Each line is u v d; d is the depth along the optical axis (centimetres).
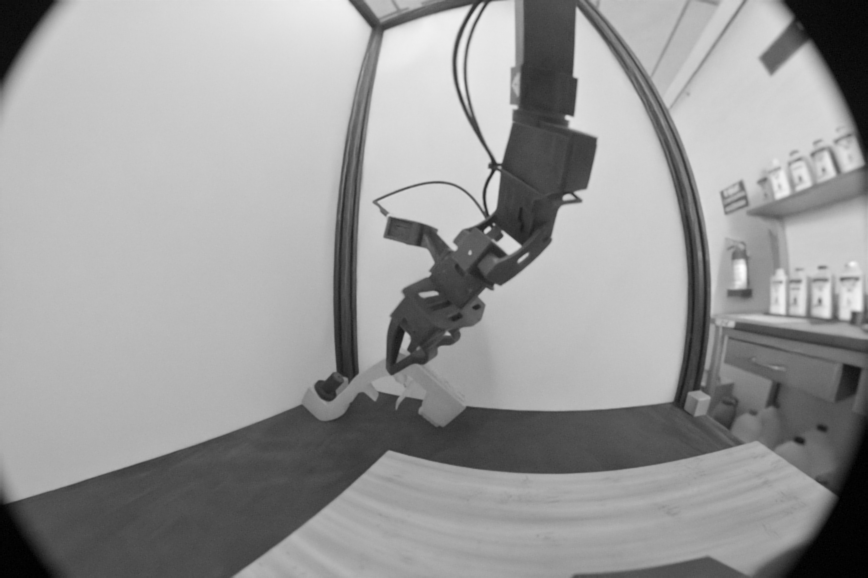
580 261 27.1
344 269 37.8
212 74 12.6
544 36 7.8
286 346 29.5
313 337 34.5
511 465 18.0
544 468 16.5
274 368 27.2
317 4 20.8
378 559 7.3
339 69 32.9
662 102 15.8
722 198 60.2
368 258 39.5
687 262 19.2
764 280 35.5
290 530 9.1
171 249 14.6
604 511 8.0
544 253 29.0
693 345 17.3
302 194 31.4
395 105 38.1
